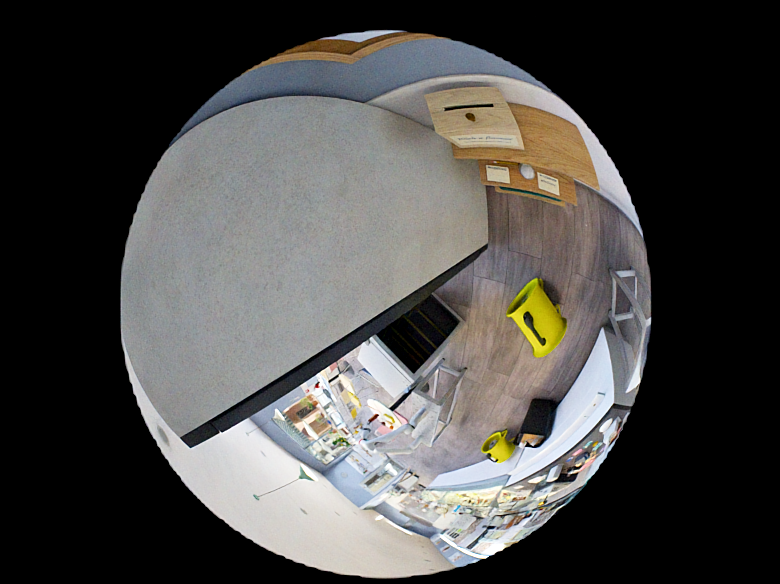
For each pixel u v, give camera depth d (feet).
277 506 3.158
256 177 0.710
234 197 0.656
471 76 0.313
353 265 1.453
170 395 0.364
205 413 0.642
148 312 0.259
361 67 0.375
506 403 5.570
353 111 0.922
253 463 5.472
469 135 0.863
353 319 1.589
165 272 0.383
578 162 0.366
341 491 17.063
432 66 0.326
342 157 1.076
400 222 1.707
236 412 0.887
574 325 2.991
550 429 3.069
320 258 1.230
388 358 4.410
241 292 0.869
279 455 11.188
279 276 1.043
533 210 2.994
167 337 0.429
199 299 0.643
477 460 8.223
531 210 3.037
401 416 8.555
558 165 0.603
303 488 8.521
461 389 7.073
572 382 3.168
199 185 0.411
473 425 7.340
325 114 0.791
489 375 5.823
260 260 0.921
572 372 3.171
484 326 5.373
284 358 1.182
